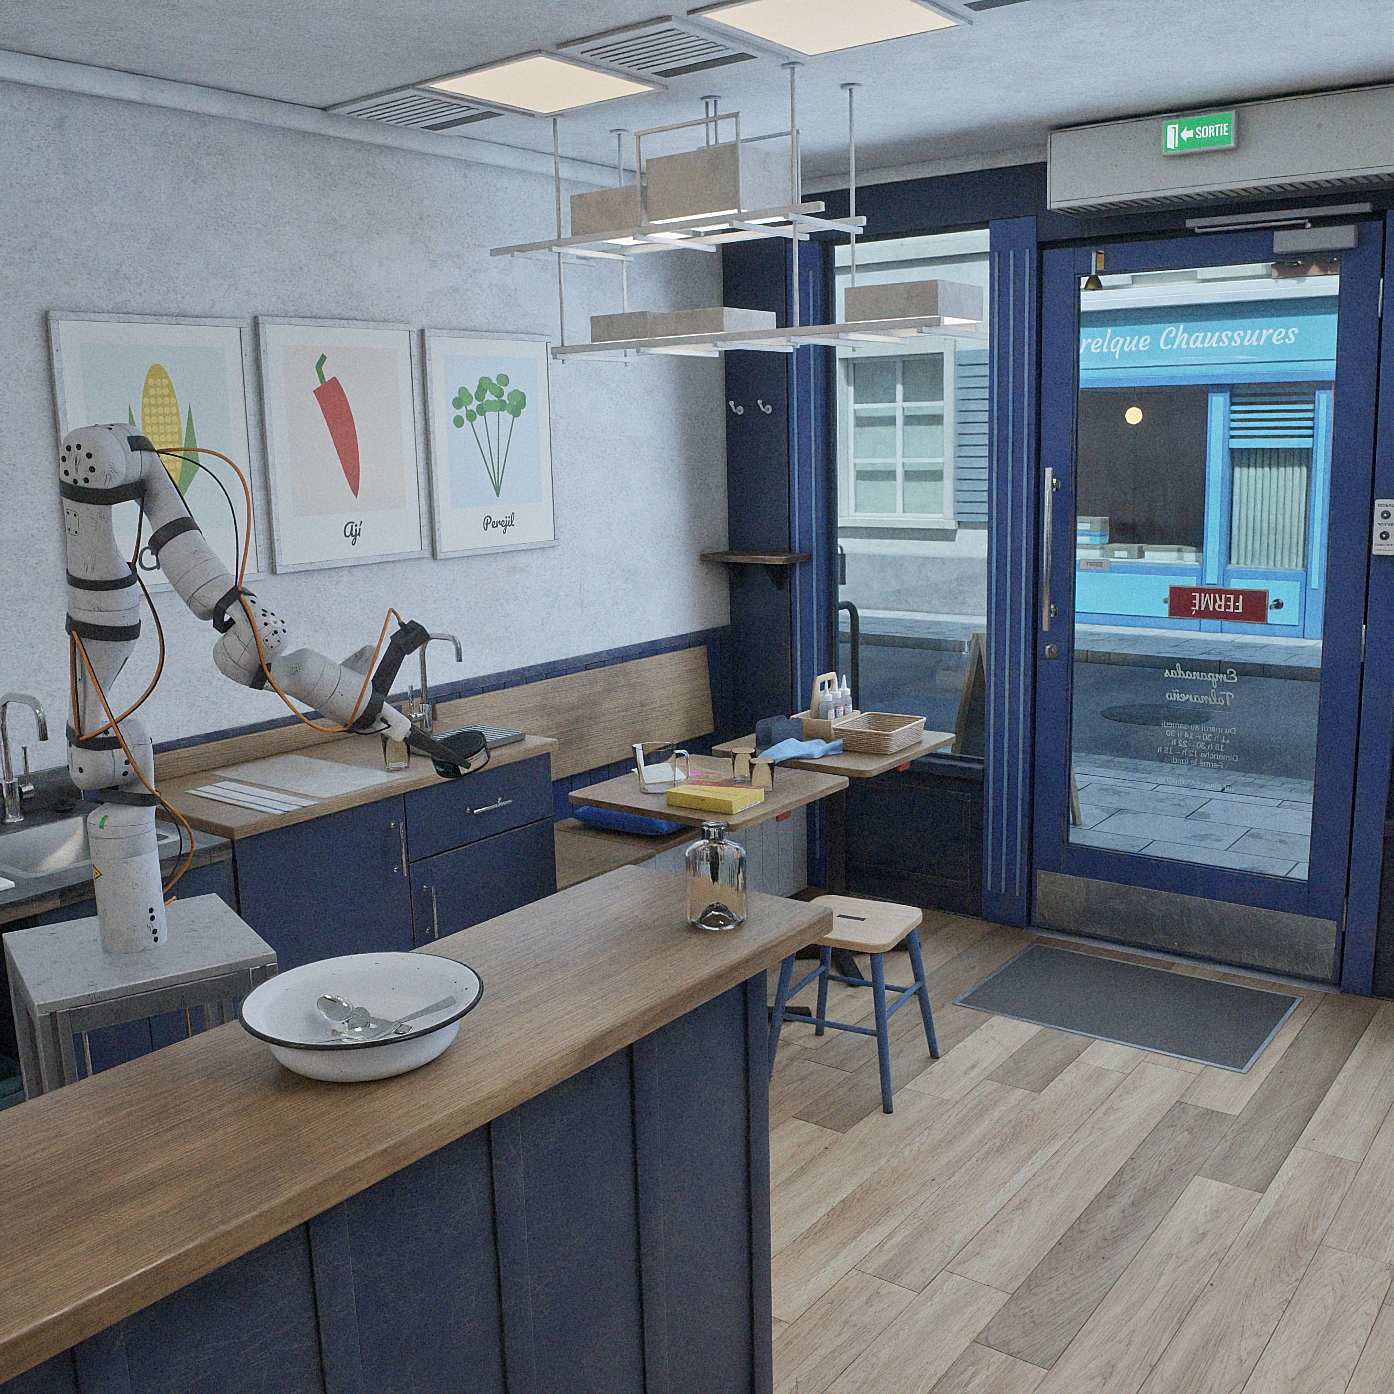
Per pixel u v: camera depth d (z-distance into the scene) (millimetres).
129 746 1912
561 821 4727
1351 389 3965
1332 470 4039
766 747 4470
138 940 1950
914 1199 3164
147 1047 2853
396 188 3925
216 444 3528
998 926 4914
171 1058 1582
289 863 3197
